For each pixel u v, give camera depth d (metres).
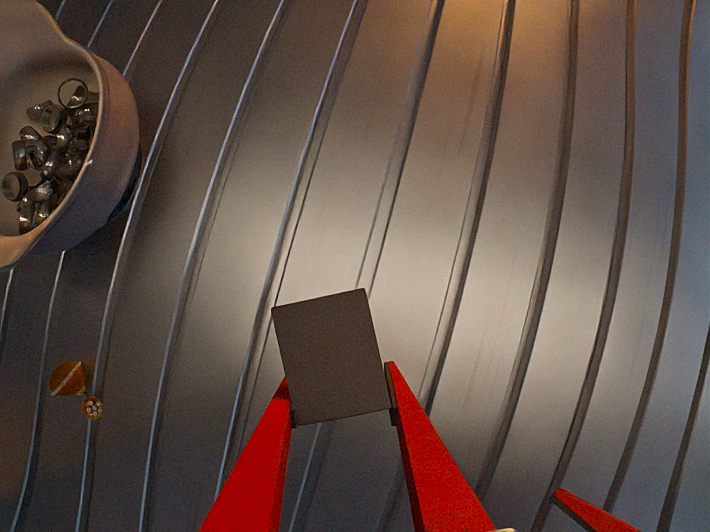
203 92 0.268
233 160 0.263
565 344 0.247
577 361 0.245
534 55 0.264
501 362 0.247
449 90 0.263
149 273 0.258
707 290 0.246
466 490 0.098
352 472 0.244
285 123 0.264
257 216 0.259
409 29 0.268
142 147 0.266
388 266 0.254
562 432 0.242
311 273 0.255
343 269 0.255
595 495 0.236
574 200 0.254
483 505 0.239
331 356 0.141
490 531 0.082
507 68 0.263
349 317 0.142
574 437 0.244
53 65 0.213
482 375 0.247
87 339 0.255
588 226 0.253
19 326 0.258
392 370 0.162
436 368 0.260
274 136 0.263
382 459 0.244
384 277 0.254
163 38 0.274
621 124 0.258
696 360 0.241
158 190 0.263
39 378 0.254
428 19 0.281
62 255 0.262
